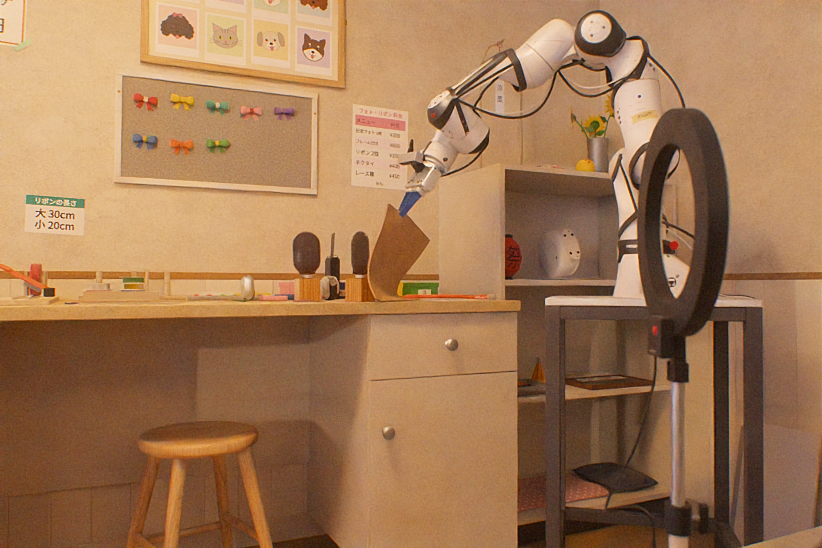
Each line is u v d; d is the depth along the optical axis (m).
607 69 1.680
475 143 1.743
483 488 1.818
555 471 1.491
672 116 0.901
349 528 1.804
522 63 1.673
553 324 1.500
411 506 1.722
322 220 2.209
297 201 2.173
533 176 2.188
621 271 1.619
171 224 2.002
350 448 1.803
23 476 1.793
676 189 2.376
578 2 2.700
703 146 0.796
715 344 1.733
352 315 1.800
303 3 2.189
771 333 2.032
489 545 1.822
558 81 2.646
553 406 1.495
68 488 1.840
